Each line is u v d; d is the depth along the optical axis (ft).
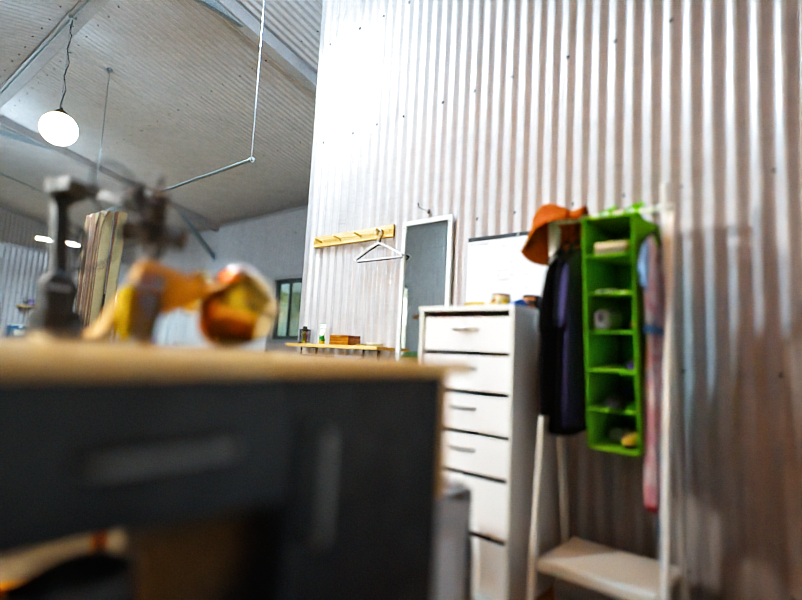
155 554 2.875
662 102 7.394
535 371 6.886
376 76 11.428
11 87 20.692
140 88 19.094
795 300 6.108
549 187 8.303
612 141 7.735
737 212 6.582
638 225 5.985
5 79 20.225
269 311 4.226
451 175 9.657
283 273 26.439
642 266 5.713
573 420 6.206
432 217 9.724
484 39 9.608
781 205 6.321
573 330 6.326
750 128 6.655
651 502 5.577
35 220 37.888
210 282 4.056
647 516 6.847
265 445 2.187
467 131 9.581
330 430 2.468
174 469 1.888
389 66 11.129
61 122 15.608
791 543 5.907
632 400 6.454
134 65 17.916
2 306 27.734
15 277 28.203
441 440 3.237
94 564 2.470
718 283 6.625
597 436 6.230
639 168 7.473
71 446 1.644
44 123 15.492
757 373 6.278
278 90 17.524
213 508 1.999
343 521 2.513
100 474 1.704
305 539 2.323
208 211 29.555
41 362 1.451
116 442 1.743
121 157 25.114
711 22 7.075
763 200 6.425
